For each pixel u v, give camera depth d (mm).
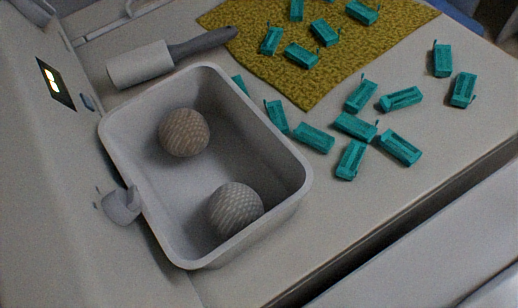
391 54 593
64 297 281
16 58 446
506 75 545
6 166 351
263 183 501
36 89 432
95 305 278
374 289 418
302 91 572
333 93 567
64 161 374
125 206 373
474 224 441
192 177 520
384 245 589
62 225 314
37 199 329
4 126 378
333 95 565
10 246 306
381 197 472
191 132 487
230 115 539
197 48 614
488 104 523
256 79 601
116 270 323
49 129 393
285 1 688
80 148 424
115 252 340
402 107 534
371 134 505
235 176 512
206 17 690
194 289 424
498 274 400
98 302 281
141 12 728
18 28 518
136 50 595
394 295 412
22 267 296
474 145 493
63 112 451
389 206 465
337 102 557
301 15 642
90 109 532
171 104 523
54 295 282
